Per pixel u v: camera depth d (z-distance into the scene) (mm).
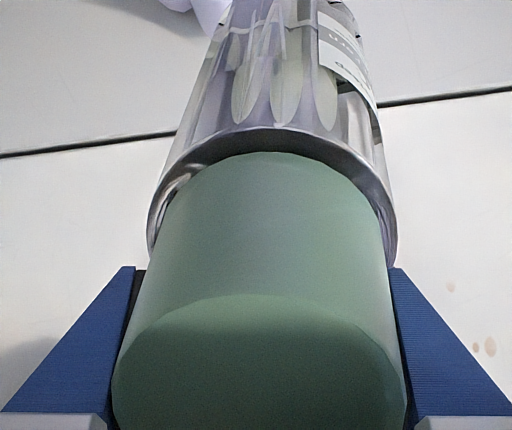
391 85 364
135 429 88
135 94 368
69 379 94
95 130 368
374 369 82
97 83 369
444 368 96
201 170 109
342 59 145
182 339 81
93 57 369
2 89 370
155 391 85
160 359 83
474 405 91
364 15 365
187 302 80
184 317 80
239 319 80
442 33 363
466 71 363
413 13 364
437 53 363
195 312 80
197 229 93
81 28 369
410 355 98
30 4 370
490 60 362
